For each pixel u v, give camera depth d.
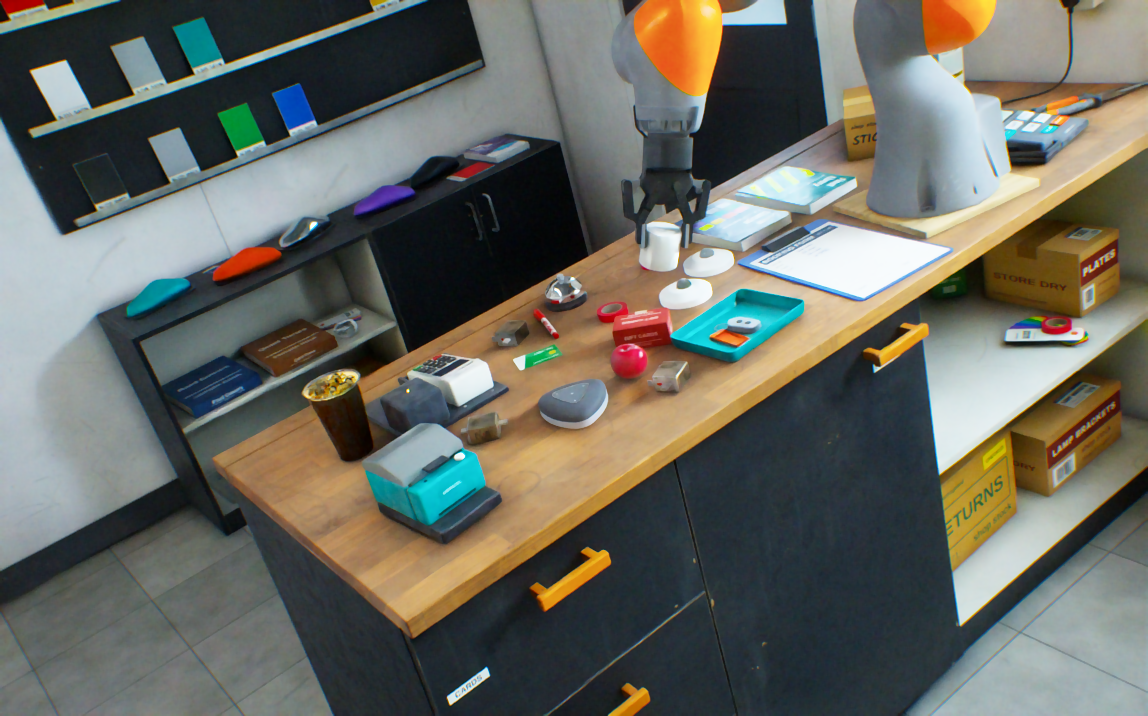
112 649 3.216
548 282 2.377
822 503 2.004
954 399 2.452
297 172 3.798
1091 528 2.643
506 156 3.960
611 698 1.794
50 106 3.291
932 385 2.520
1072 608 2.487
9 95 3.246
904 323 2.015
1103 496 2.669
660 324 1.975
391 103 3.873
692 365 1.906
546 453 1.771
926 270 2.002
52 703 3.074
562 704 1.731
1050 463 2.671
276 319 3.864
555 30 4.145
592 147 4.299
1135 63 2.560
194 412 3.458
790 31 3.285
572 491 1.659
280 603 3.200
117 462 3.677
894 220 2.183
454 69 4.041
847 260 2.105
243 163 3.618
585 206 4.529
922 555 2.231
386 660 1.684
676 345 1.964
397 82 3.921
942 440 2.333
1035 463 2.686
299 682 2.881
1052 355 2.514
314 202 3.858
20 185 3.326
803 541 1.998
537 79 4.280
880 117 2.166
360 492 1.806
